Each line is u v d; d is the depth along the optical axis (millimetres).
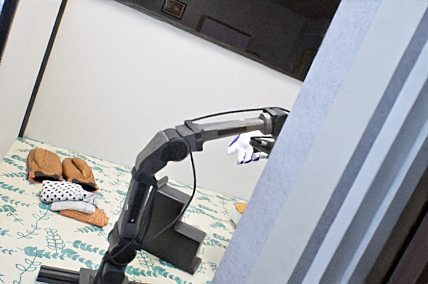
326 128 658
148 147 931
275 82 2076
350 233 553
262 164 2208
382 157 530
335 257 559
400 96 535
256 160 1257
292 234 652
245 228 798
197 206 1872
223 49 1949
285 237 667
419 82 513
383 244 560
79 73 1808
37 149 1599
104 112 1891
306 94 748
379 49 601
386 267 593
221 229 1729
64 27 1733
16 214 1220
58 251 1129
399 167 539
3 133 1294
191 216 1733
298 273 628
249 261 746
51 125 1846
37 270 1020
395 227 572
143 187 925
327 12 5834
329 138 643
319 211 609
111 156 1967
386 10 614
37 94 1788
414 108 515
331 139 638
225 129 947
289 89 2110
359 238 560
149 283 1157
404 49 554
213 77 1979
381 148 536
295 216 660
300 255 619
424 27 550
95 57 1805
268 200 753
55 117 1840
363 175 551
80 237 1240
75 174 1579
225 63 1973
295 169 704
